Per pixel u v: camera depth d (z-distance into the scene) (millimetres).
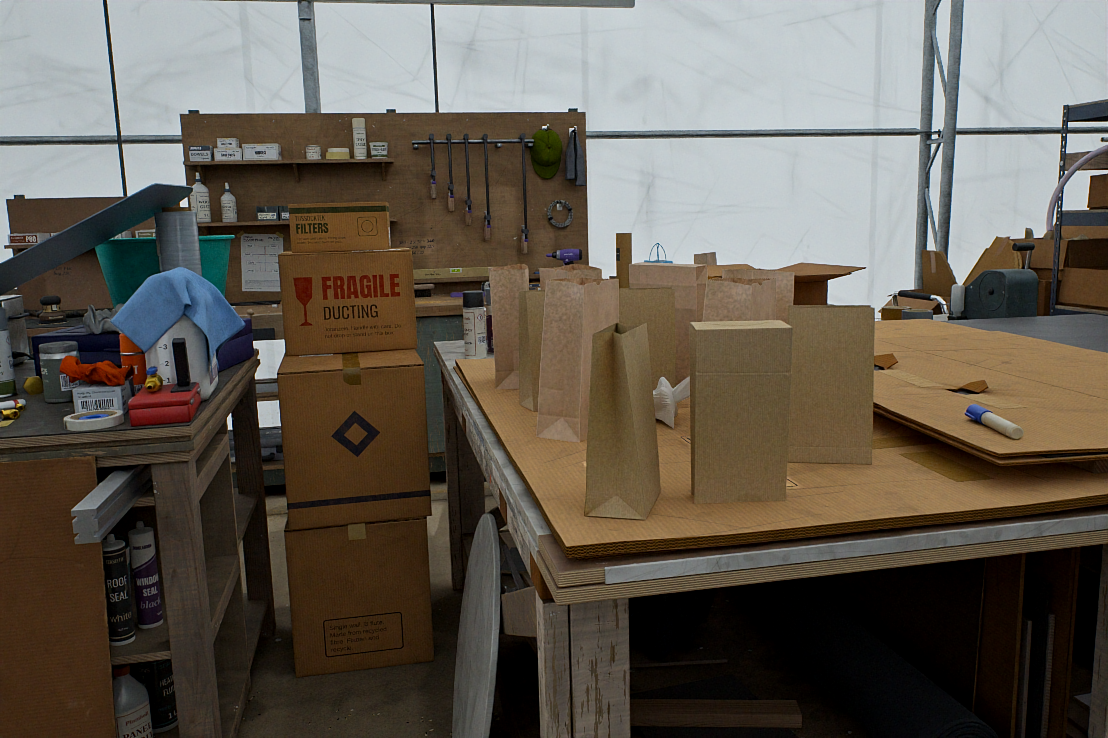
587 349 1583
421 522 2592
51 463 1684
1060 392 1638
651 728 1913
